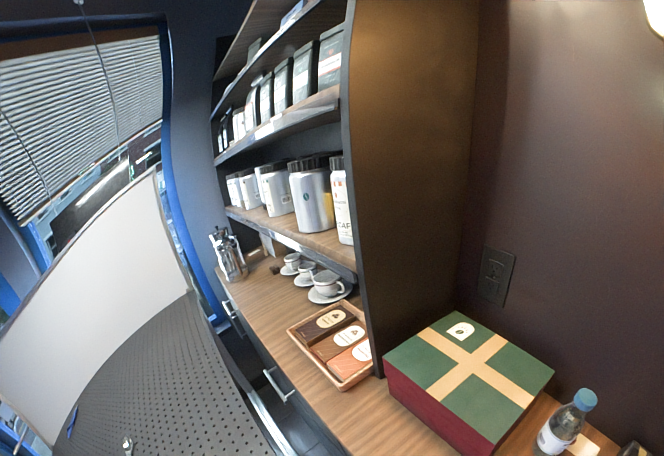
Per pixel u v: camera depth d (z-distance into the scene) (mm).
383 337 494
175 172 523
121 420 445
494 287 493
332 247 400
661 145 144
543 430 431
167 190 573
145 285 649
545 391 562
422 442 485
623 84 100
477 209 416
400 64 160
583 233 318
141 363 582
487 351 480
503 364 461
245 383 1306
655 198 208
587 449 478
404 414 521
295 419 1519
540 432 444
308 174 357
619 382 412
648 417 396
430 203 370
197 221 787
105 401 474
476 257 486
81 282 303
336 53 131
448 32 122
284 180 498
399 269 417
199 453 430
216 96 331
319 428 761
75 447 328
